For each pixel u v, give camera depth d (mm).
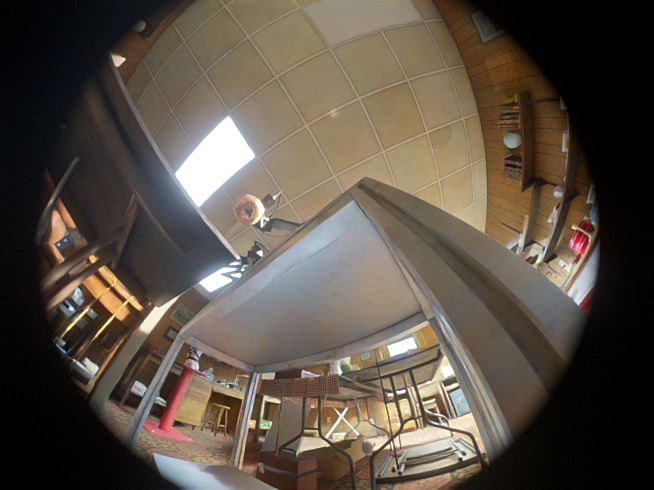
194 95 1048
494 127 965
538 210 825
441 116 1166
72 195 182
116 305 363
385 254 284
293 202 1724
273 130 1328
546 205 708
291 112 1243
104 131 113
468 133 1209
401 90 1084
